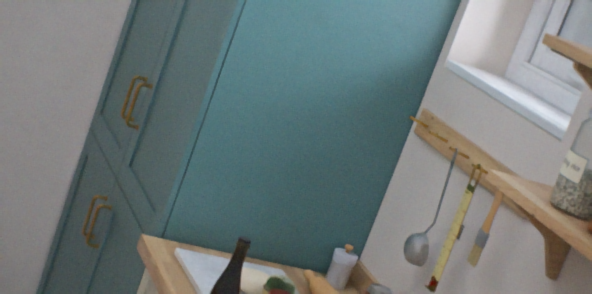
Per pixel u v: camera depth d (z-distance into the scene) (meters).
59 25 3.836
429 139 3.024
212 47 2.971
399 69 3.088
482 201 2.770
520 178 2.428
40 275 4.104
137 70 3.581
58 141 3.965
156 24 3.514
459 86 2.989
